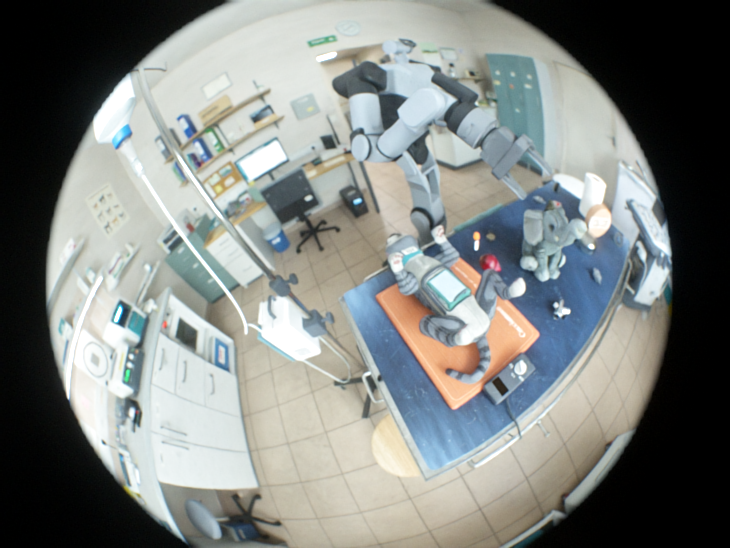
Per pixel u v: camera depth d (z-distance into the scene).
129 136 0.098
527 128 1.600
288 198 1.703
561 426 0.595
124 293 1.019
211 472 0.615
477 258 0.635
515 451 0.660
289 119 1.777
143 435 0.387
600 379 0.585
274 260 2.430
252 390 1.430
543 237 0.432
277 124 1.759
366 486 0.812
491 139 0.272
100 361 0.469
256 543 0.409
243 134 1.687
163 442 0.470
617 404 0.360
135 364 0.620
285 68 1.306
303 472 0.939
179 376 0.883
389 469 0.559
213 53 0.751
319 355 1.469
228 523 0.519
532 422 0.322
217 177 1.862
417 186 0.892
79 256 0.473
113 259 0.850
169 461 0.426
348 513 0.697
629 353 0.475
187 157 1.406
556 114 1.183
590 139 0.931
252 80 1.272
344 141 2.178
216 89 1.151
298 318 0.620
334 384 1.196
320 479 0.891
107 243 0.865
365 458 0.935
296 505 0.768
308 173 1.808
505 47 0.883
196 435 0.727
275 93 1.496
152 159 1.273
